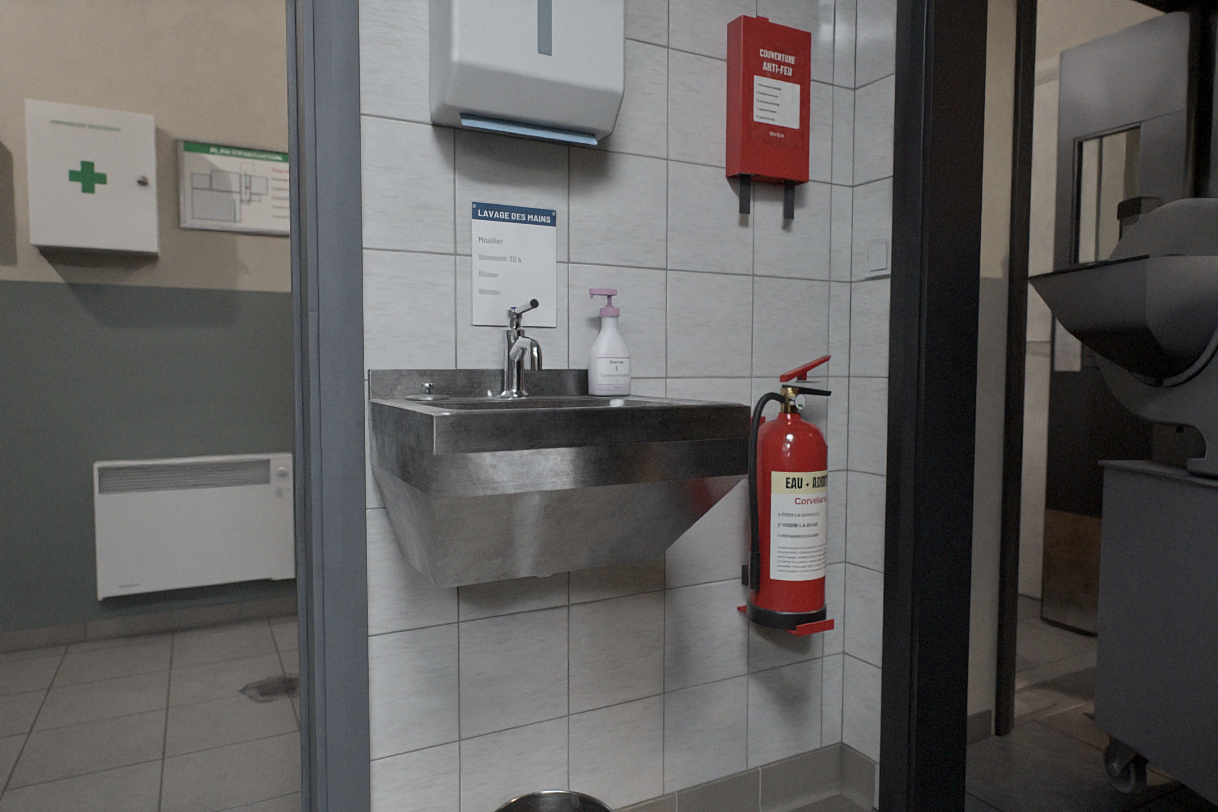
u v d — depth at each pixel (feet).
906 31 4.956
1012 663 6.500
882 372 5.267
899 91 5.016
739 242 5.032
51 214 7.910
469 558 3.373
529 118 4.002
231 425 9.180
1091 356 5.776
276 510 9.137
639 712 4.856
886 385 5.241
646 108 4.663
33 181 7.827
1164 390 4.992
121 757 6.086
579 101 4.046
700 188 4.870
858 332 5.450
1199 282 4.433
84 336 8.461
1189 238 4.793
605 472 3.246
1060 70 8.939
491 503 3.068
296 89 4.004
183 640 8.656
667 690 4.945
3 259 8.100
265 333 9.301
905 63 4.969
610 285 4.609
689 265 4.862
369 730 4.027
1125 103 8.328
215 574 8.869
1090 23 9.437
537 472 3.102
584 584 4.628
